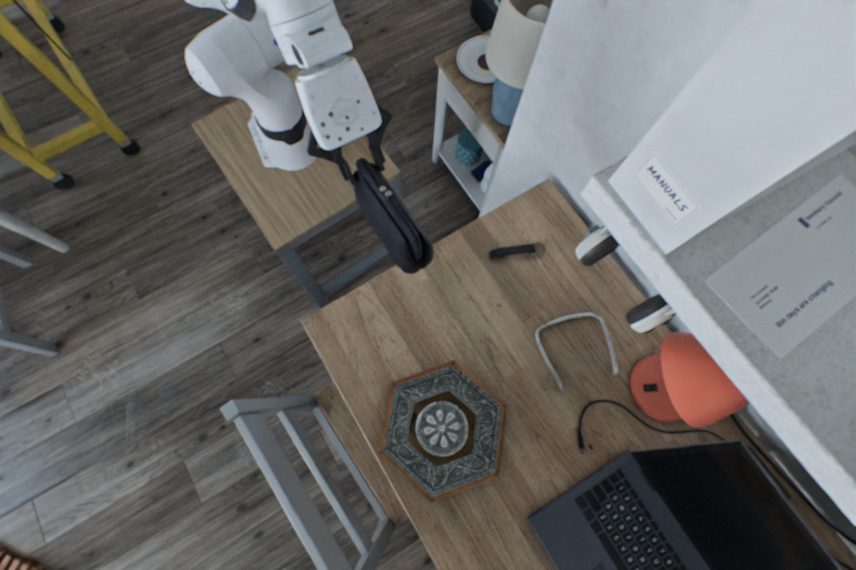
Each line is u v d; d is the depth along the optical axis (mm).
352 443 1097
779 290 438
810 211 465
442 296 914
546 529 769
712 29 552
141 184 1820
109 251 1728
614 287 924
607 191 472
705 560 750
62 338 1622
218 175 1837
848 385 412
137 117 1920
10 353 1604
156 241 1744
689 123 354
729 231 459
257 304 1669
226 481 1480
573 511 779
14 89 1954
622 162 483
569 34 756
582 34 731
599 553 759
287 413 921
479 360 875
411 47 2054
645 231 458
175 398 1561
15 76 1975
